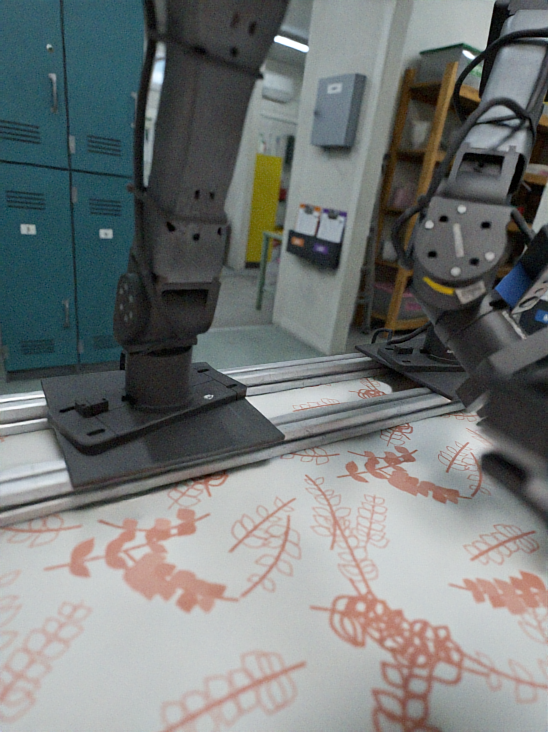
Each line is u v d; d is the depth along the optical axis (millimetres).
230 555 327
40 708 224
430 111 3253
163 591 292
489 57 491
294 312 3119
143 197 324
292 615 288
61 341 2034
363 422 514
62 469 350
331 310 2759
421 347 683
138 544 325
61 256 1901
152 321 353
